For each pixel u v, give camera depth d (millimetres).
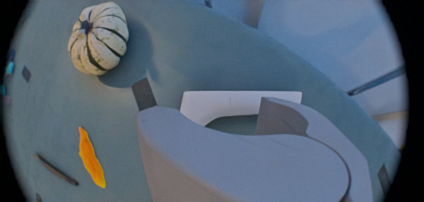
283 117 113
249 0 432
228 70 232
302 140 69
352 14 242
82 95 250
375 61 283
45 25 300
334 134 72
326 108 212
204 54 238
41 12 318
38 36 298
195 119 194
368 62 307
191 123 84
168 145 66
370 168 186
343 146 62
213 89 230
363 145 195
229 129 221
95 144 235
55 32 286
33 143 252
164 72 240
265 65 228
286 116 110
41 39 292
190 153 62
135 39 254
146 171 92
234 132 220
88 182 227
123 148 230
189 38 244
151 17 257
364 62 320
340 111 209
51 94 260
